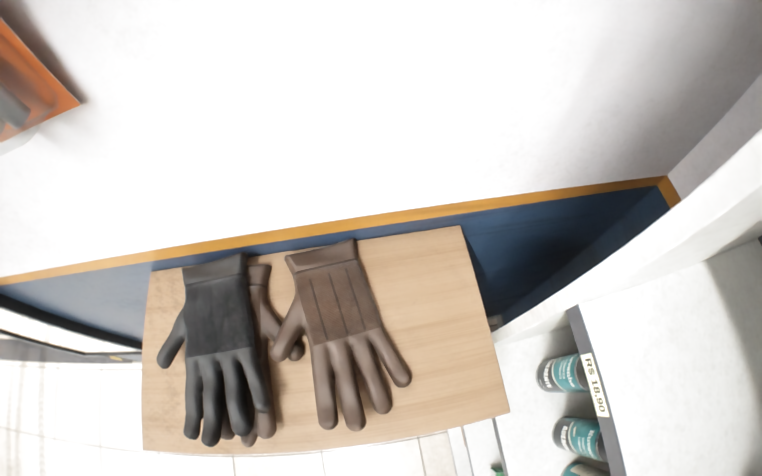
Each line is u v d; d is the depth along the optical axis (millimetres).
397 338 365
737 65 223
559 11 177
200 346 307
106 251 320
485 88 235
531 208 444
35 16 91
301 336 361
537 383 514
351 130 251
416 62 204
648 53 213
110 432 993
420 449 1108
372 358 338
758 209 122
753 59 213
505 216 451
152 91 169
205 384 289
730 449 165
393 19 172
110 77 147
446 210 402
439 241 429
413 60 202
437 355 357
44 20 96
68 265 324
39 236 252
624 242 563
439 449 1107
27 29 94
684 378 203
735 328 221
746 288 242
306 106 219
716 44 200
